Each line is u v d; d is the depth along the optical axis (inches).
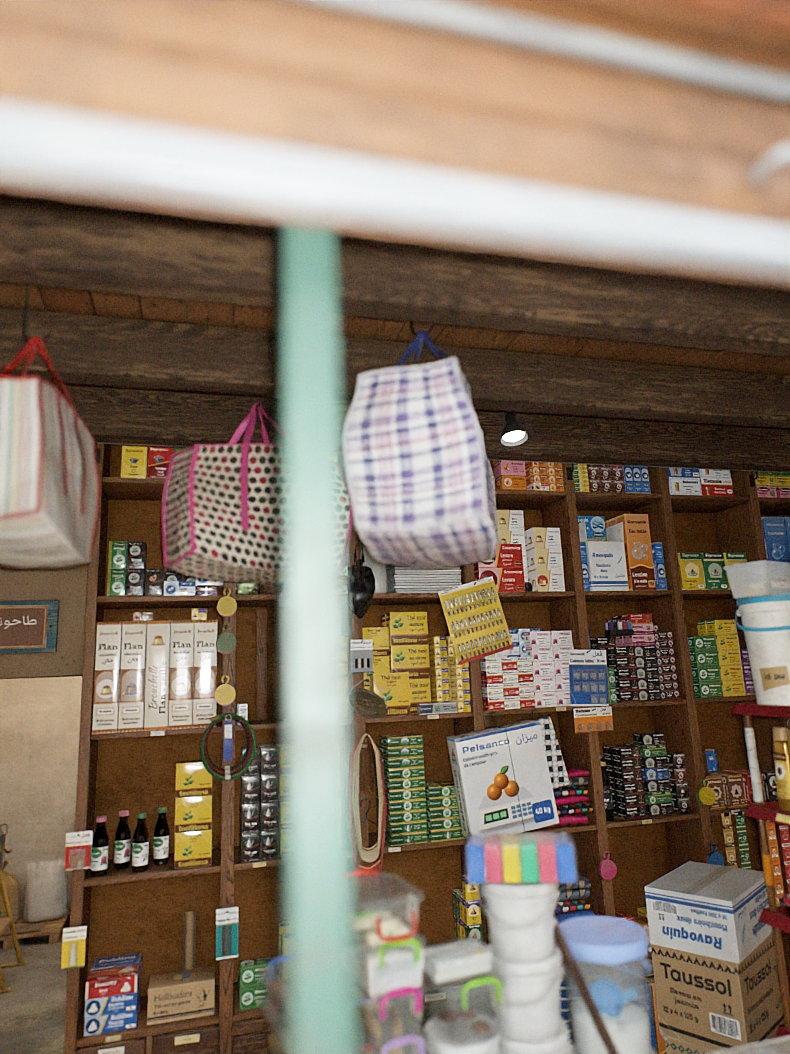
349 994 22.86
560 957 71.84
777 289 87.73
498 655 127.17
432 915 125.89
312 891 23.20
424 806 118.01
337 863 23.58
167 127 24.29
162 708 110.56
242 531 86.12
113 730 108.06
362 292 72.40
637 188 29.31
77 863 101.24
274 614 129.56
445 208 24.96
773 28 33.49
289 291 27.48
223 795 109.84
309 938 22.88
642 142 29.80
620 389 107.14
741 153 31.44
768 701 95.37
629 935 74.50
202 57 25.20
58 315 87.23
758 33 33.27
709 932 106.32
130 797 117.18
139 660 111.14
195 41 25.26
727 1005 103.86
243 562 85.04
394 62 27.19
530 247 27.31
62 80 23.49
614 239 26.94
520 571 131.55
